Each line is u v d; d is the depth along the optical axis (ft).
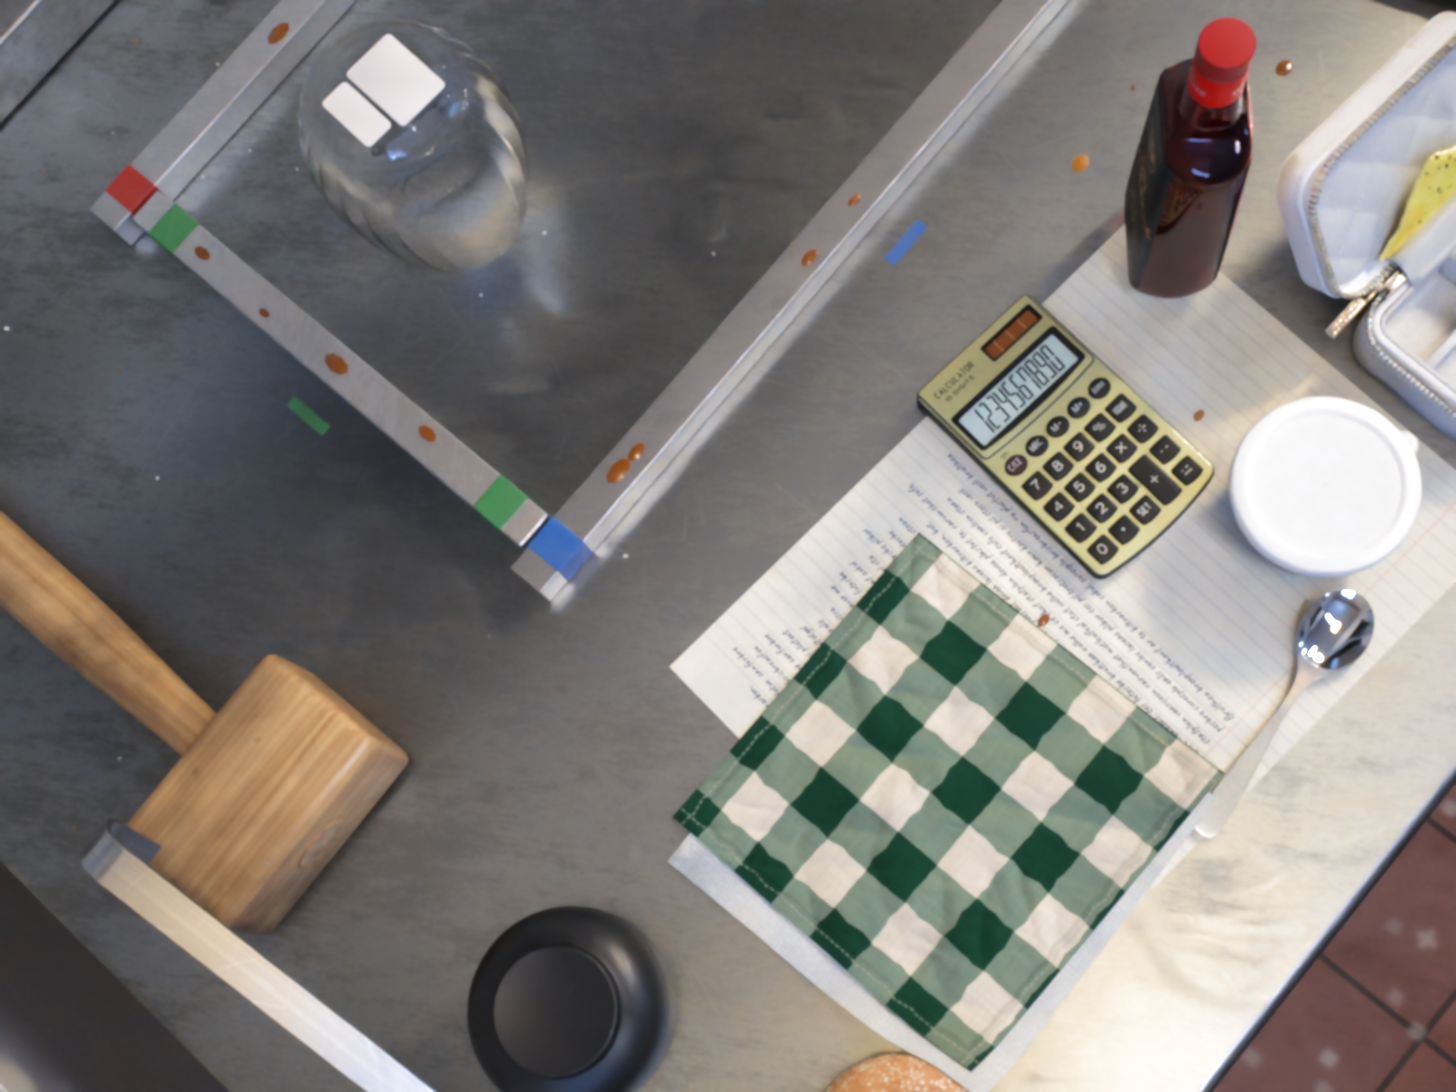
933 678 2.500
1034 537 2.536
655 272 2.713
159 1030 3.208
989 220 2.660
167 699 2.544
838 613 2.548
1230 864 2.396
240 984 2.295
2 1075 2.582
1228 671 2.455
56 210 2.880
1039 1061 2.369
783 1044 2.419
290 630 2.656
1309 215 2.326
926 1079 2.310
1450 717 2.402
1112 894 2.399
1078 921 2.397
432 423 2.636
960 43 2.734
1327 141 2.316
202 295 2.808
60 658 2.695
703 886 2.480
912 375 2.619
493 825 2.544
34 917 3.236
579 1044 2.256
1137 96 2.674
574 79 2.809
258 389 2.756
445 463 2.618
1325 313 2.557
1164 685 2.462
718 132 2.754
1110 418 2.529
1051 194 2.656
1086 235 2.633
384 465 2.698
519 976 2.285
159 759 2.636
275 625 2.661
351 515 2.686
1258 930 2.371
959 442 2.555
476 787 2.561
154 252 2.838
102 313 2.824
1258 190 2.614
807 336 2.655
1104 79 2.688
